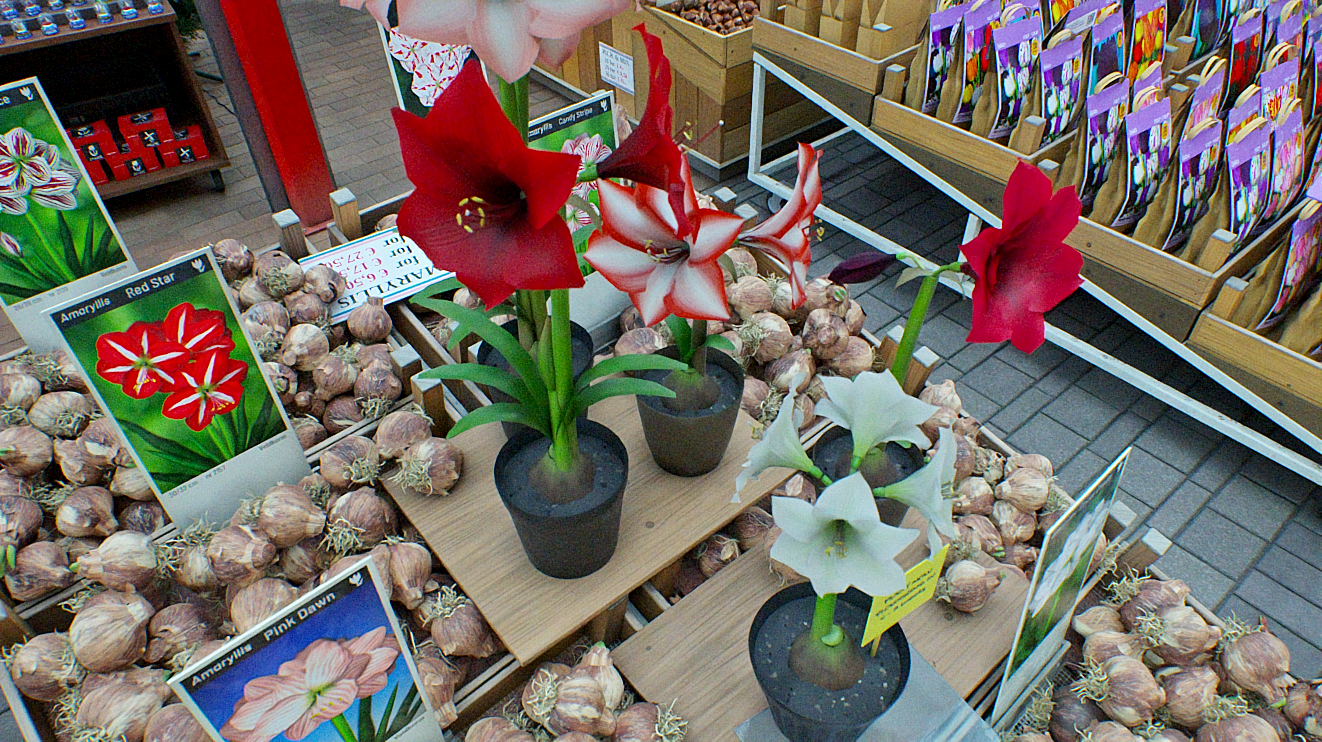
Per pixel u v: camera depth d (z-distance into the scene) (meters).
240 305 1.622
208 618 1.261
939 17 2.331
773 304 1.688
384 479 1.422
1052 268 1.033
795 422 1.013
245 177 3.393
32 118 1.385
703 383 1.335
